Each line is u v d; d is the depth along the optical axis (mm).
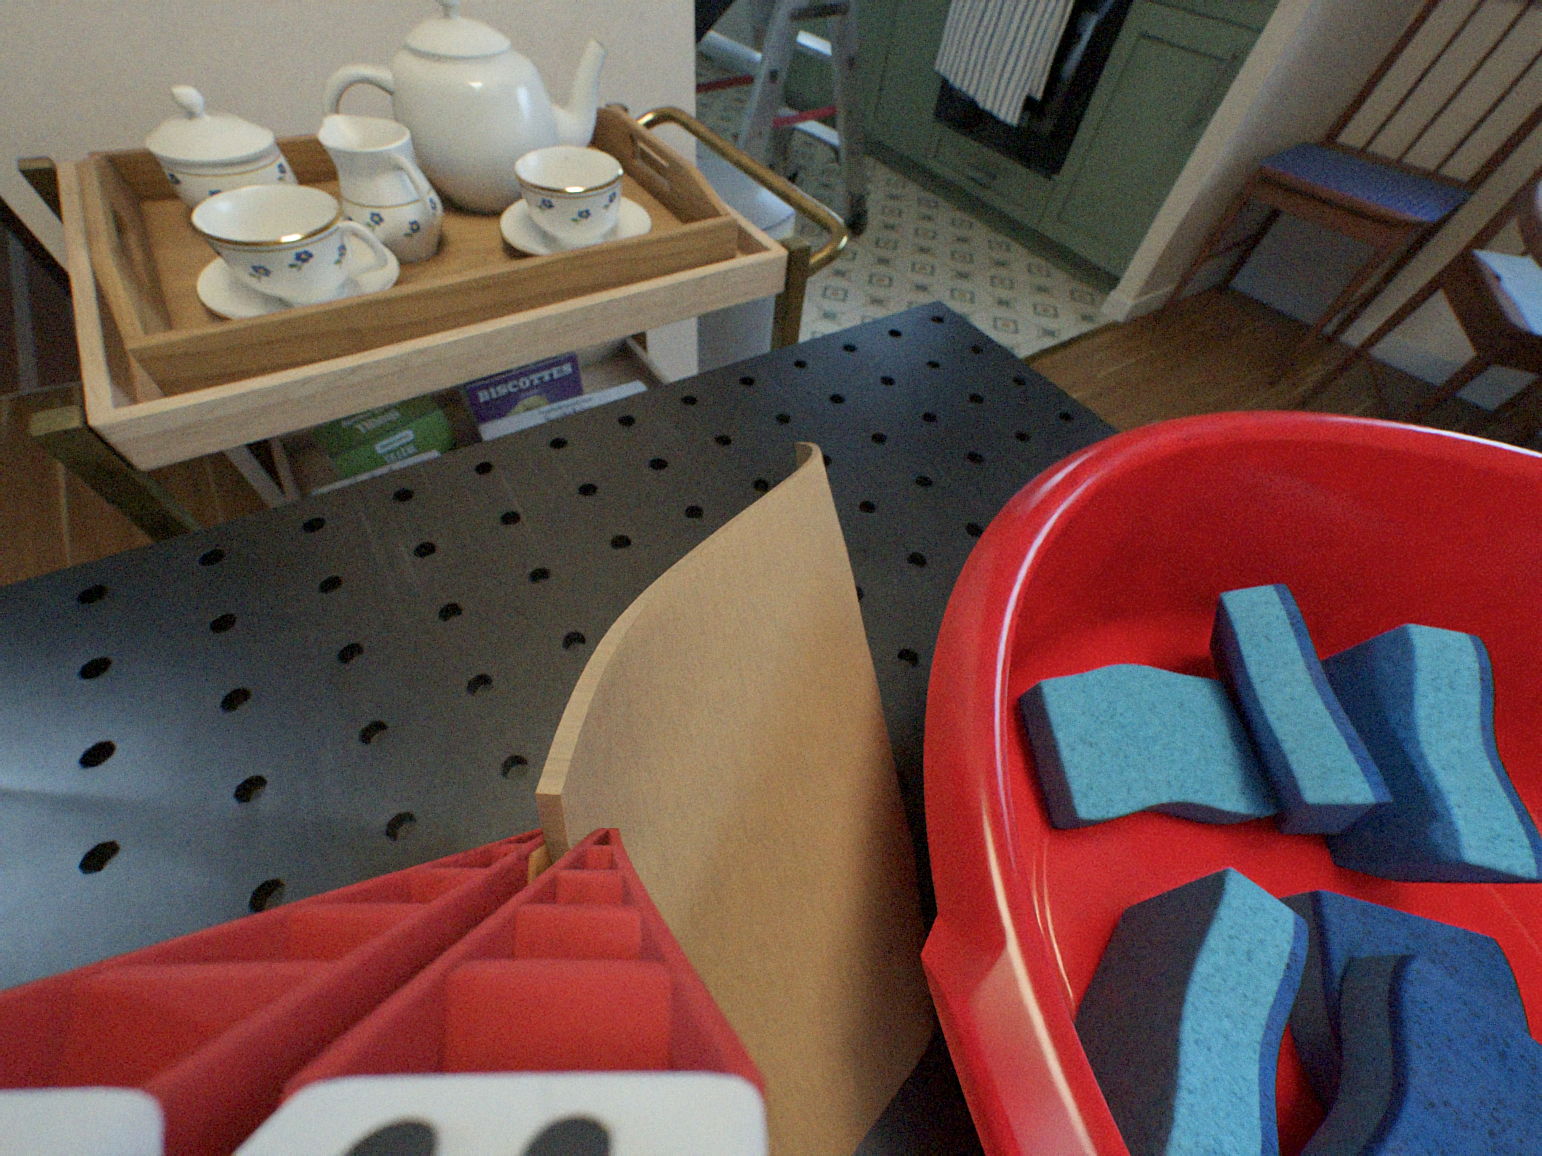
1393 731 271
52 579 334
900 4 2305
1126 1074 196
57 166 546
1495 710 307
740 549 184
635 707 132
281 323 418
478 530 375
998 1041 129
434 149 536
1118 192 1946
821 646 228
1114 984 234
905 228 2360
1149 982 216
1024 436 474
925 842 286
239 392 397
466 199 579
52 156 575
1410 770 260
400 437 750
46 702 295
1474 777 249
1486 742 257
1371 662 289
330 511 376
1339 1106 212
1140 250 1925
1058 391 507
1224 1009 194
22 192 580
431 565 358
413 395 460
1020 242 2341
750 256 552
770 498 209
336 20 608
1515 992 241
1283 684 274
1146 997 212
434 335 448
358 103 654
